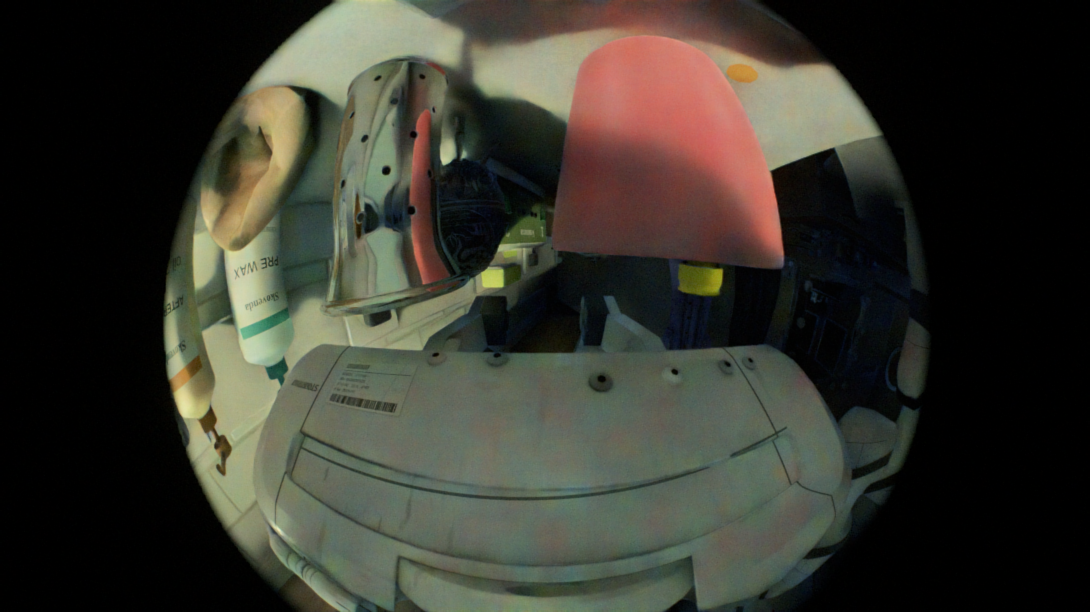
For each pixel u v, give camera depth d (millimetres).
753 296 966
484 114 113
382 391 52
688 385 56
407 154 51
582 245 73
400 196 54
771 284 906
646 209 56
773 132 70
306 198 145
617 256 1190
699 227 51
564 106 110
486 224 149
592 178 66
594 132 62
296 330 154
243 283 63
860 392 700
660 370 60
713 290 183
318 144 73
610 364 63
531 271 797
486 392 55
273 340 93
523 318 879
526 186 271
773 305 933
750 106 59
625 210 60
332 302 50
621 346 95
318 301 181
